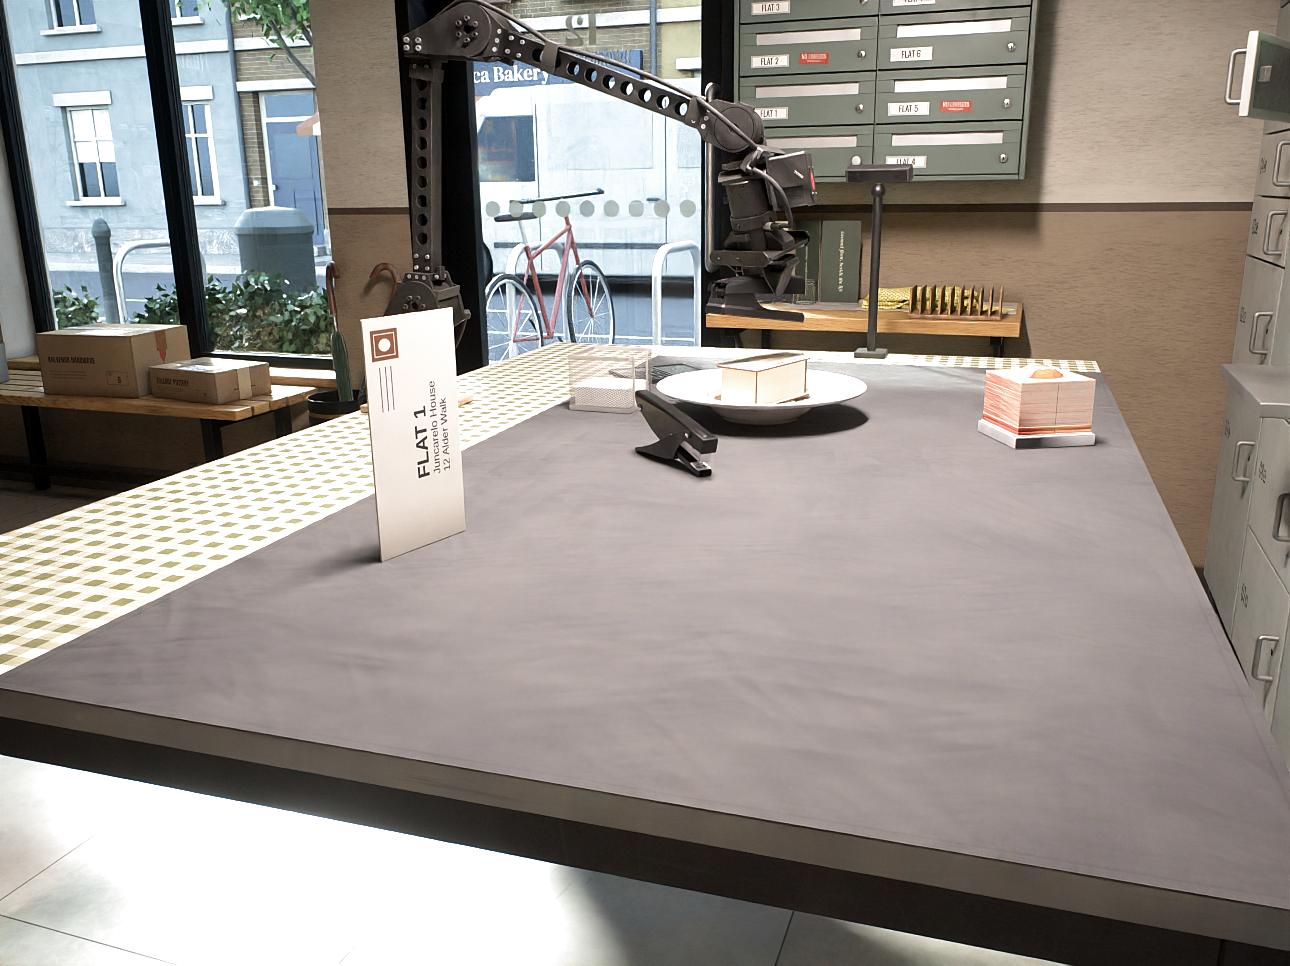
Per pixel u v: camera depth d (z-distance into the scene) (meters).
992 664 0.750
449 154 3.369
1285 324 2.083
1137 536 1.017
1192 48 2.511
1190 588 0.886
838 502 1.138
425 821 0.660
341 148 3.328
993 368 1.949
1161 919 0.517
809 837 0.567
